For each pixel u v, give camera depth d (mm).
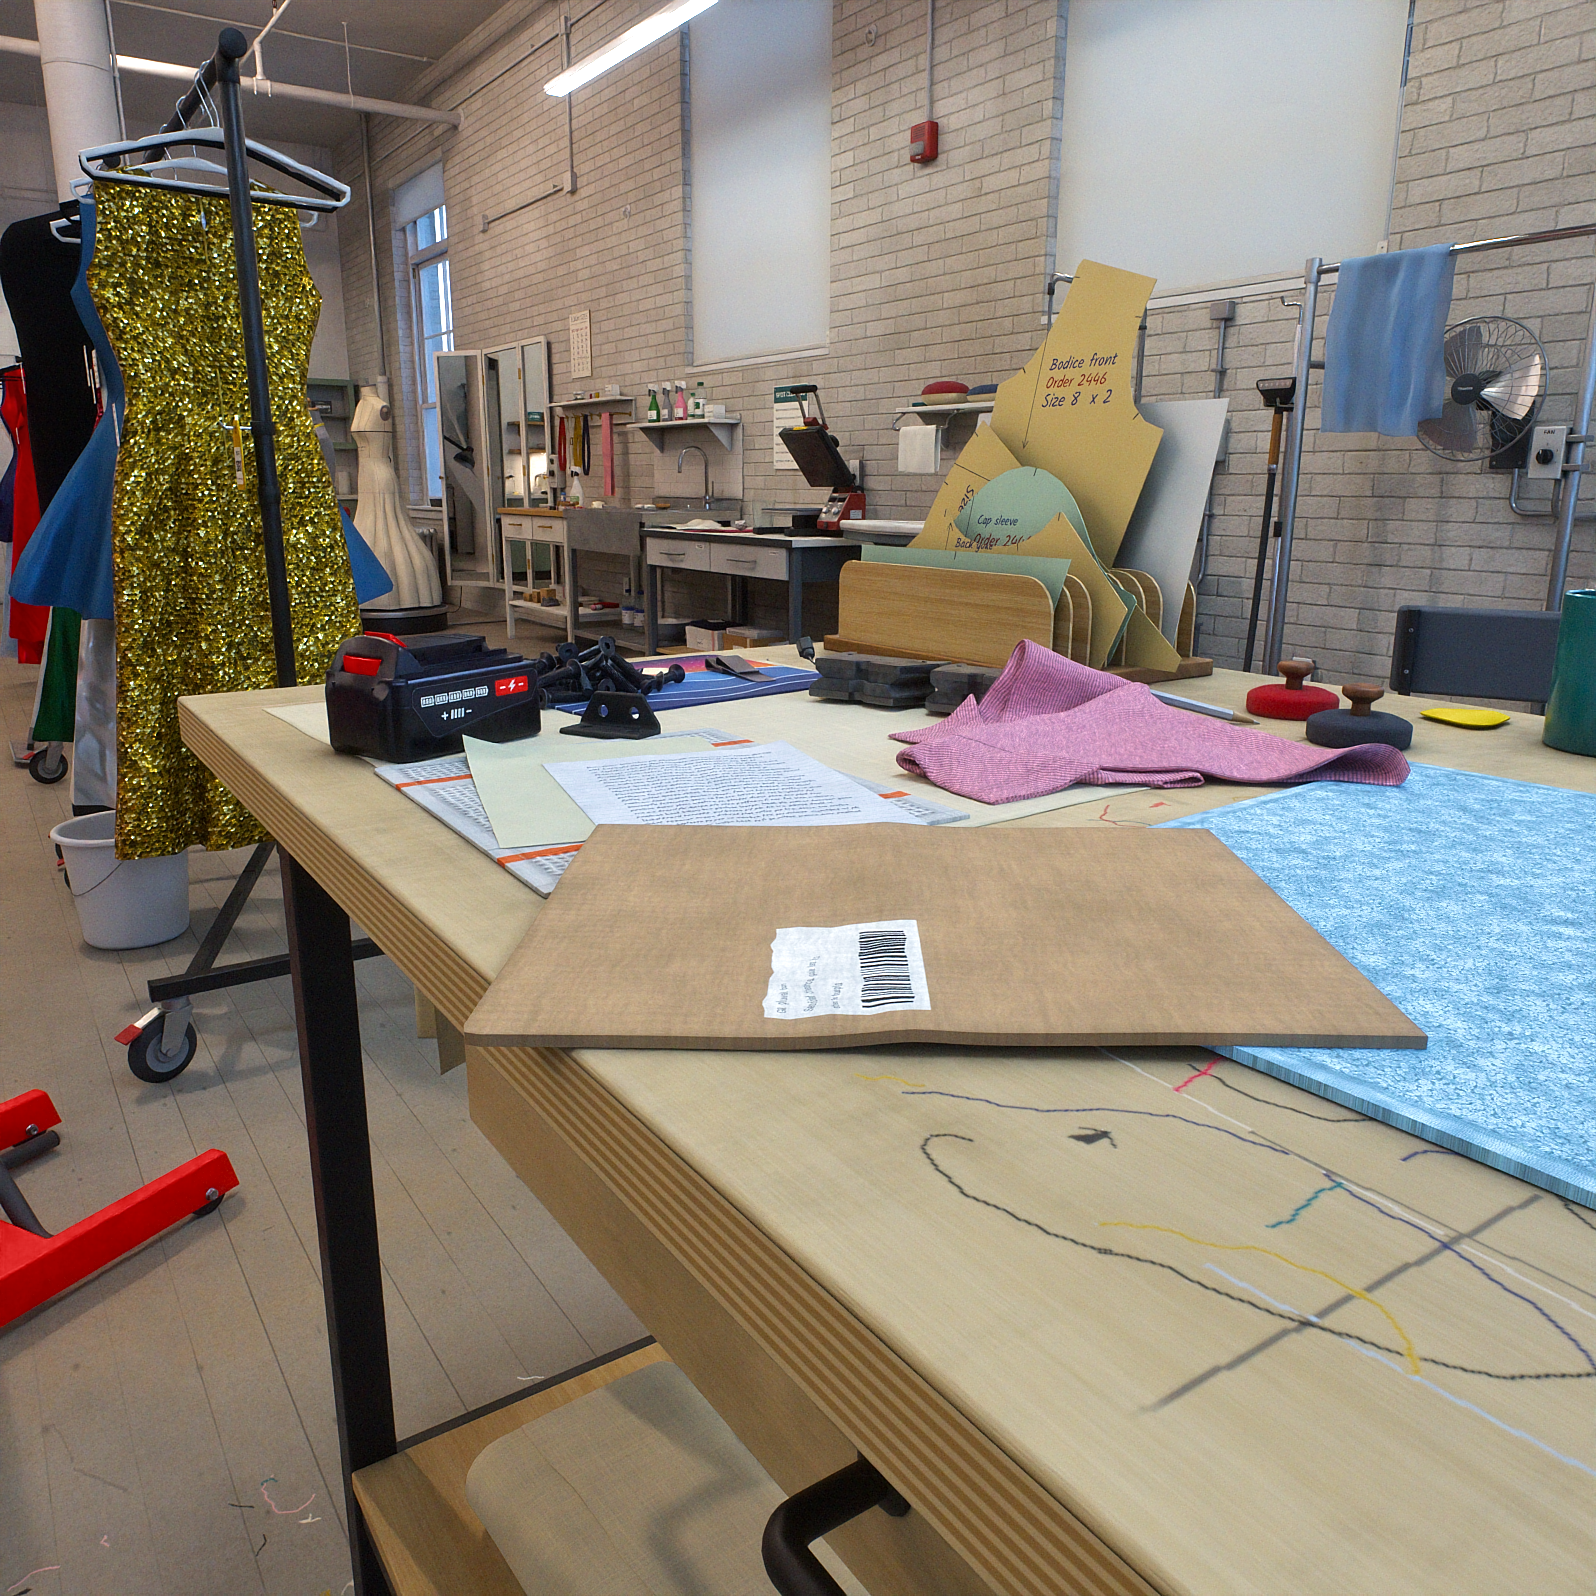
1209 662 1050
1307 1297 251
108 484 2473
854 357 5723
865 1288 253
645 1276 427
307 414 2460
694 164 6717
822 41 5683
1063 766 663
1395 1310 247
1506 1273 258
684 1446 986
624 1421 1012
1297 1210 280
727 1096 332
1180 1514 198
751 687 972
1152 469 1067
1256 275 4020
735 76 6290
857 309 5658
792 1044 357
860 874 493
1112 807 627
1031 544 1060
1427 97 3462
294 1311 1615
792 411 6175
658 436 7276
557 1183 488
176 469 2358
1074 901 460
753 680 997
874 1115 322
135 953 2832
